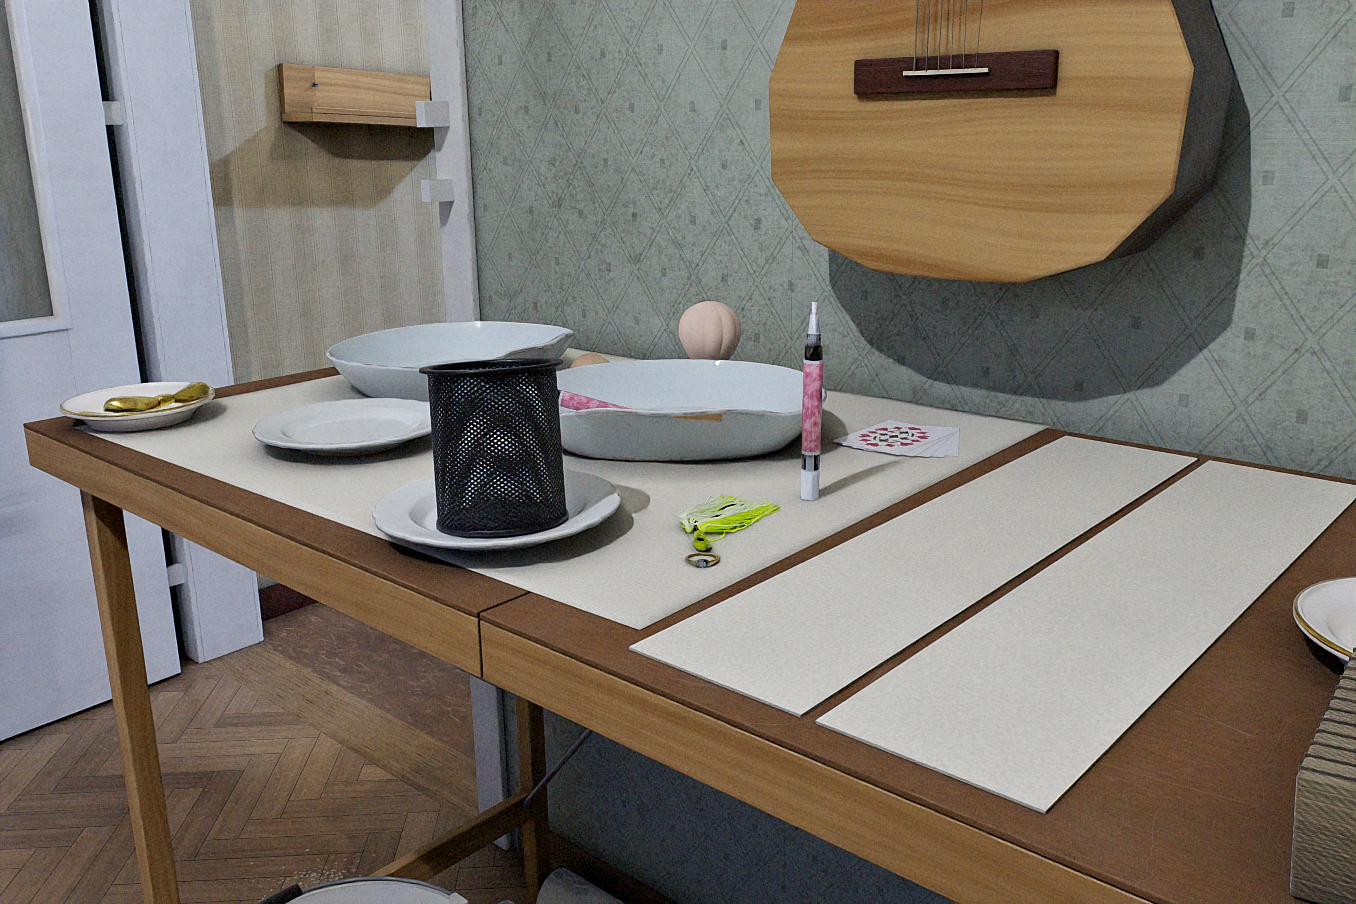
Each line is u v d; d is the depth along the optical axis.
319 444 0.891
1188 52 0.774
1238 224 0.888
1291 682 0.537
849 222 0.974
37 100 1.927
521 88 1.388
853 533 0.738
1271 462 0.907
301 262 2.496
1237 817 0.435
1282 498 0.790
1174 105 0.784
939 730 0.496
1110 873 0.403
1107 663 0.555
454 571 0.684
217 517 0.817
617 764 1.532
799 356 1.194
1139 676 0.542
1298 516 0.754
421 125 1.451
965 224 0.903
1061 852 0.415
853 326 1.142
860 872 1.283
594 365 1.051
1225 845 0.418
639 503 0.801
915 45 0.888
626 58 1.268
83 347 2.053
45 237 1.975
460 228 1.502
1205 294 0.914
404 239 2.683
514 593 0.651
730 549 0.713
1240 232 0.888
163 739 2.064
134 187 2.106
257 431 0.930
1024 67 0.839
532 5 1.347
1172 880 0.399
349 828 1.795
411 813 1.832
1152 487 0.817
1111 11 0.799
